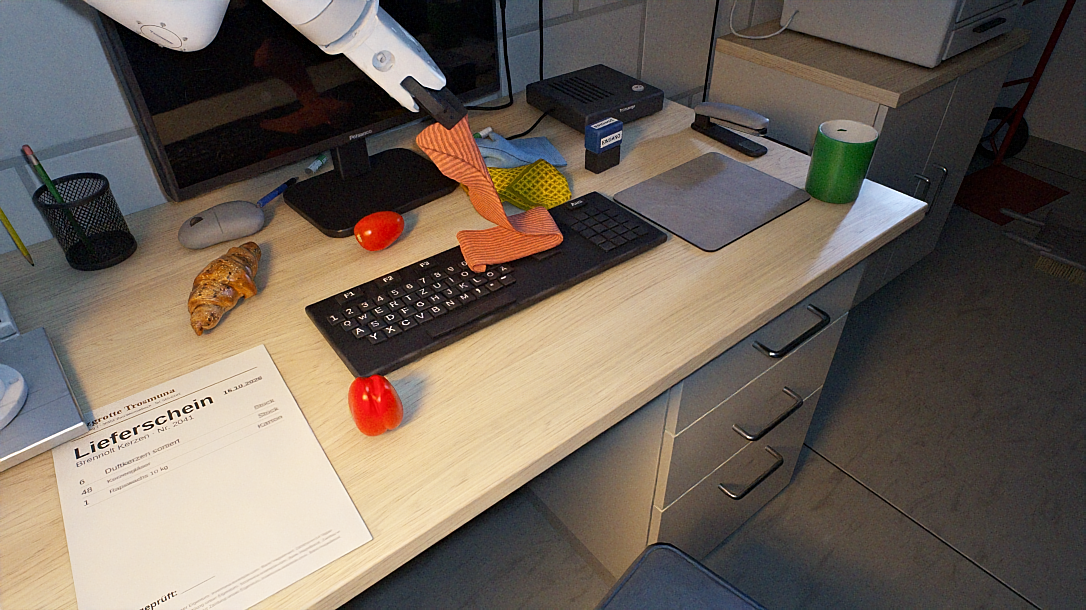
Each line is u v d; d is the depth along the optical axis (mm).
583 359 732
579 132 1174
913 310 1947
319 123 910
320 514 584
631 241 880
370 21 615
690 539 1196
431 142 772
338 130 933
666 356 734
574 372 717
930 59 1414
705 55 1634
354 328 750
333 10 588
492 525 1421
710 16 1577
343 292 804
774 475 1331
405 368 725
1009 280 2050
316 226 938
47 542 569
